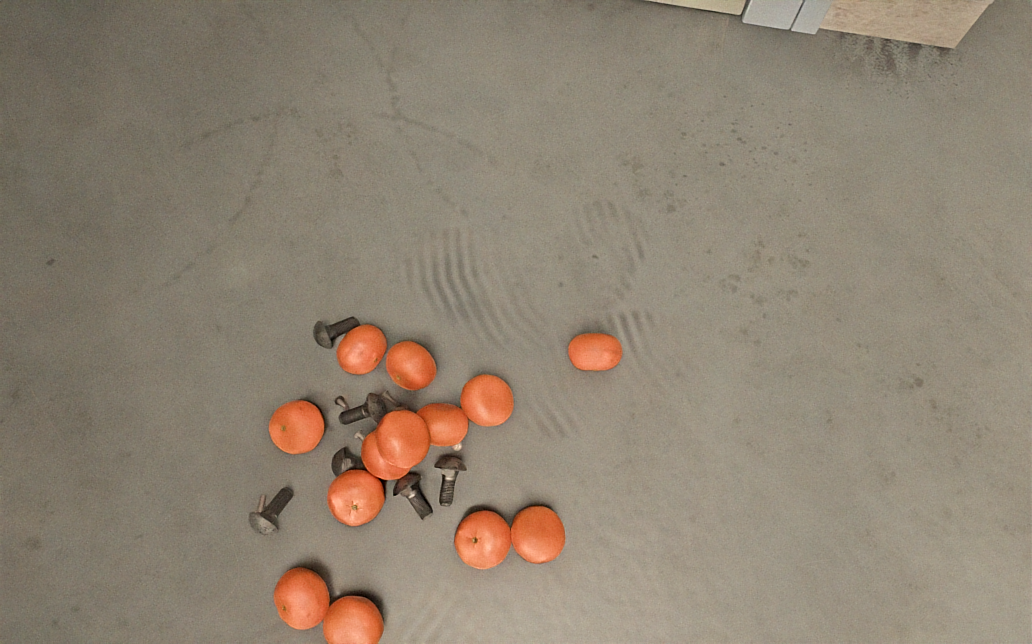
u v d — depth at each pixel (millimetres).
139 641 749
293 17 979
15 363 834
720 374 838
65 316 852
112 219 889
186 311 855
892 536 786
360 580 768
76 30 969
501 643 751
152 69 953
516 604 762
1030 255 886
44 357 837
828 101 948
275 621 755
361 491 750
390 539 780
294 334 848
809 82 956
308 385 830
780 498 797
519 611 760
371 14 982
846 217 899
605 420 820
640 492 797
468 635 753
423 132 930
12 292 860
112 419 816
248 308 857
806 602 765
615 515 789
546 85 953
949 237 892
